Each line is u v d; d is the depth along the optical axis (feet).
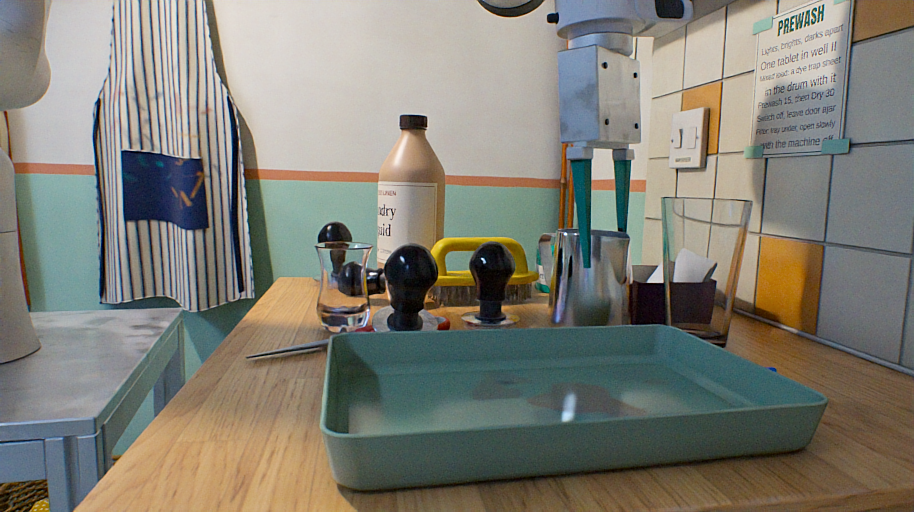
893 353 1.682
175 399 1.286
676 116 2.847
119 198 3.707
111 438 1.727
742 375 1.349
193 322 4.156
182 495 0.898
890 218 1.698
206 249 3.902
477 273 1.973
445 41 4.261
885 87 1.716
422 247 1.702
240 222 4.020
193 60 3.828
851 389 1.491
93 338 2.312
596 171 4.028
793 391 1.195
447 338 1.535
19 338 2.040
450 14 4.245
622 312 1.865
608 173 3.826
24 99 2.173
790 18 2.107
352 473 0.906
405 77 4.238
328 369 1.191
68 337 2.311
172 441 1.081
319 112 4.154
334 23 4.102
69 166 3.885
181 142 3.776
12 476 1.523
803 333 2.028
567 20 1.777
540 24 4.378
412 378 1.450
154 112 3.856
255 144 4.097
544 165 4.511
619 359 1.634
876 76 1.747
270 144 4.116
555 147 4.511
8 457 1.515
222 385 1.385
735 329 2.120
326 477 0.974
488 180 4.442
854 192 1.830
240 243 4.048
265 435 1.125
